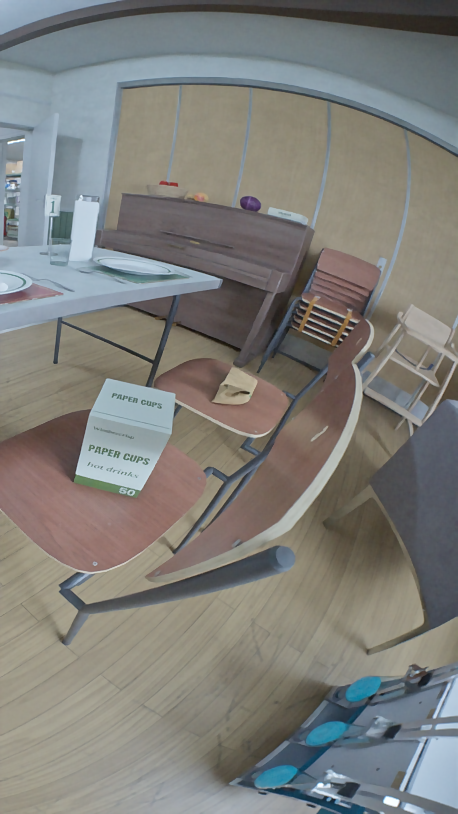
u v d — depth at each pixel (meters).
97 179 2.598
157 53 1.225
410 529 0.554
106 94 1.900
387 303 1.462
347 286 1.493
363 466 1.230
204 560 0.187
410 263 1.188
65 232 3.239
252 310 1.947
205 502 1.062
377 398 1.243
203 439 1.354
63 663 0.599
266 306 1.684
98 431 0.483
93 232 0.963
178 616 0.712
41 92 2.159
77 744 0.388
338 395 0.318
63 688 0.538
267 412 0.832
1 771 0.287
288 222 1.457
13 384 1.611
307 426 0.353
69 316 2.475
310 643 0.572
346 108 0.703
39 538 0.486
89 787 0.233
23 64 1.746
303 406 1.652
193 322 2.339
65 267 0.932
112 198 2.661
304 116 1.044
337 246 1.552
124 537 0.497
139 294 0.791
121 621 0.704
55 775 0.284
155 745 0.368
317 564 0.816
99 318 2.495
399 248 1.200
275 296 1.779
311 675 0.469
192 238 1.996
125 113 1.984
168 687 0.530
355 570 0.767
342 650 0.512
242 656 0.584
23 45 1.259
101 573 0.829
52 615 0.714
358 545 0.857
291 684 0.463
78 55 1.487
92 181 2.649
